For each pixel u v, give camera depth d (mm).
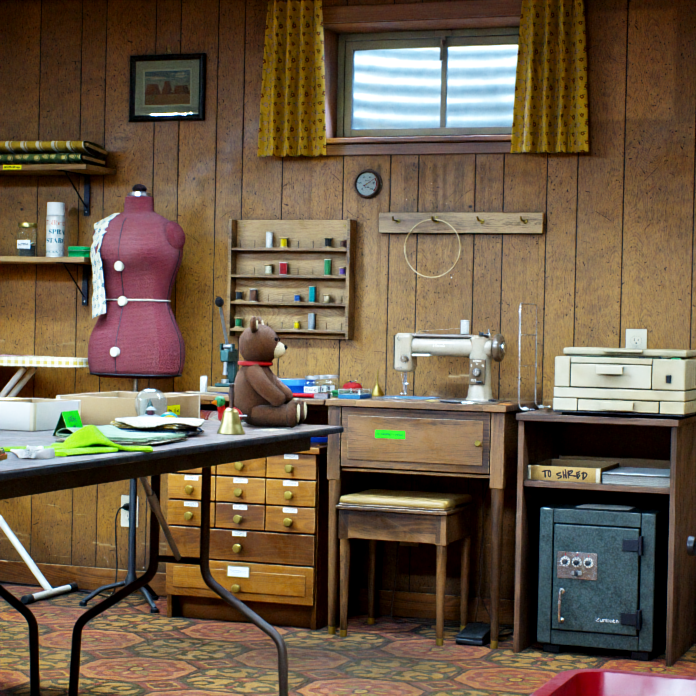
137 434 3737
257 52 6205
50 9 6497
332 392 5878
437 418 5498
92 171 6277
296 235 6141
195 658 5182
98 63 6428
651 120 5717
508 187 5887
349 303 6031
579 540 5343
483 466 5446
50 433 3945
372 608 5839
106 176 6418
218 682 4845
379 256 6049
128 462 3380
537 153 5851
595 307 5785
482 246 5919
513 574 5887
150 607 6084
